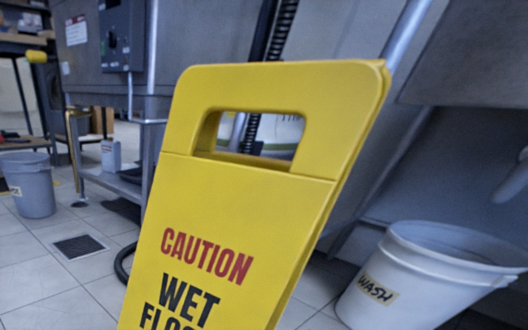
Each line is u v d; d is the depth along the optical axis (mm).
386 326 732
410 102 503
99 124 4189
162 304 398
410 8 428
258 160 297
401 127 860
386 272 684
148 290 408
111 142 1451
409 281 643
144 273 400
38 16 4782
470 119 749
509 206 756
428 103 487
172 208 329
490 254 658
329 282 1017
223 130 844
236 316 322
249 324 315
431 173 849
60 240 1250
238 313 319
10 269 1046
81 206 1622
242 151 772
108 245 1225
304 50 975
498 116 711
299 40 974
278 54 591
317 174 224
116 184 1384
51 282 981
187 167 297
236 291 311
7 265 1070
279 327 815
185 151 292
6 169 1277
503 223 776
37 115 3667
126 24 784
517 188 582
